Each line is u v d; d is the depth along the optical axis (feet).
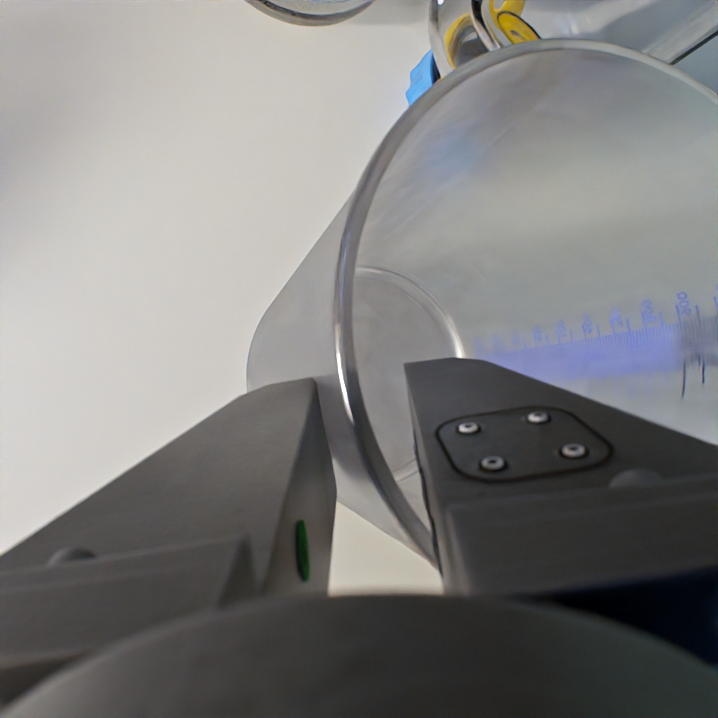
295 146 0.889
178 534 0.230
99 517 0.256
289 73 0.899
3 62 0.785
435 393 0.338
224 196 0.851
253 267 0.851
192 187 0.839
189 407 0.806
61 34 0.810
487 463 0.242
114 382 0.783
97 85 0.817
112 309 0.792
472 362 0.386
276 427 0.325
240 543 0.173
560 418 0.280
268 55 0.892
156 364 0.800
